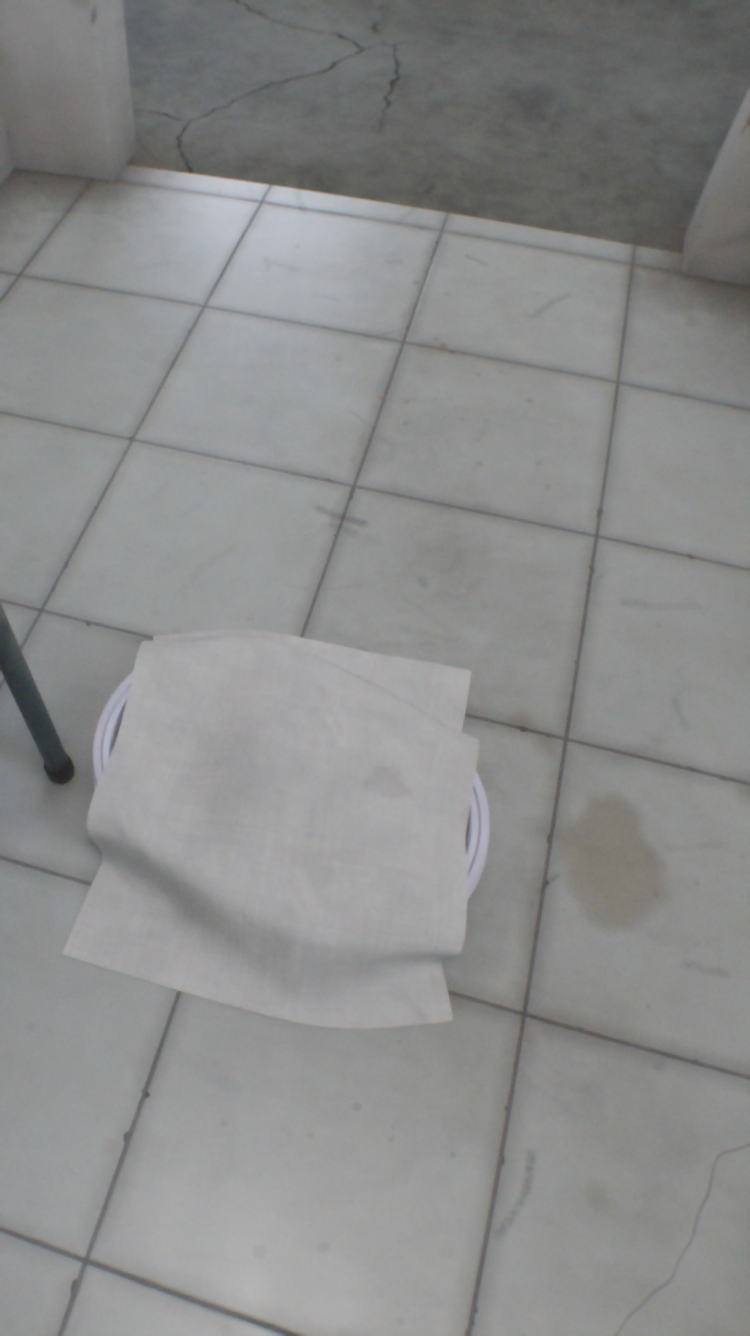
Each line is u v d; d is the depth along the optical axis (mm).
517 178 1651
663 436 1287
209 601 1147
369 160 1688
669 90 1812
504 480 1246
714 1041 858
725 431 1292
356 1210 791
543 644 1103
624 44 1915
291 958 866
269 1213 791
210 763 950
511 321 1427
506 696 1065
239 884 877
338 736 970
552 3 2021
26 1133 828
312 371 1372
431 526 1205
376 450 1281
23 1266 772
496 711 1054
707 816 980
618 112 1775
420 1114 831
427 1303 752
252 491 1245
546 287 1473
